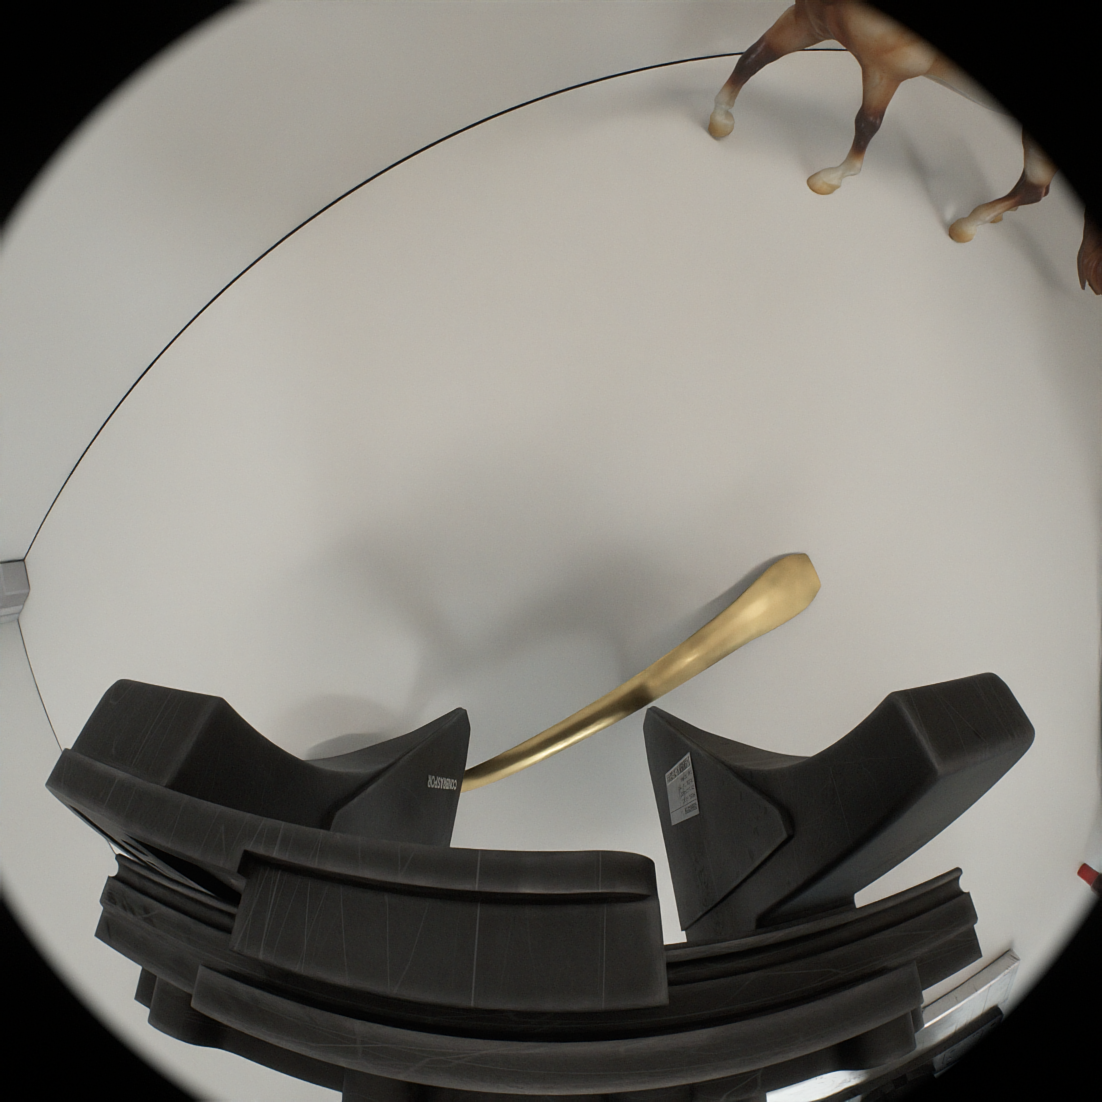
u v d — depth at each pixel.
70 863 0.171
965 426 0.130
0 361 0.089
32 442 0.141
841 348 0.135
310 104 0.097
